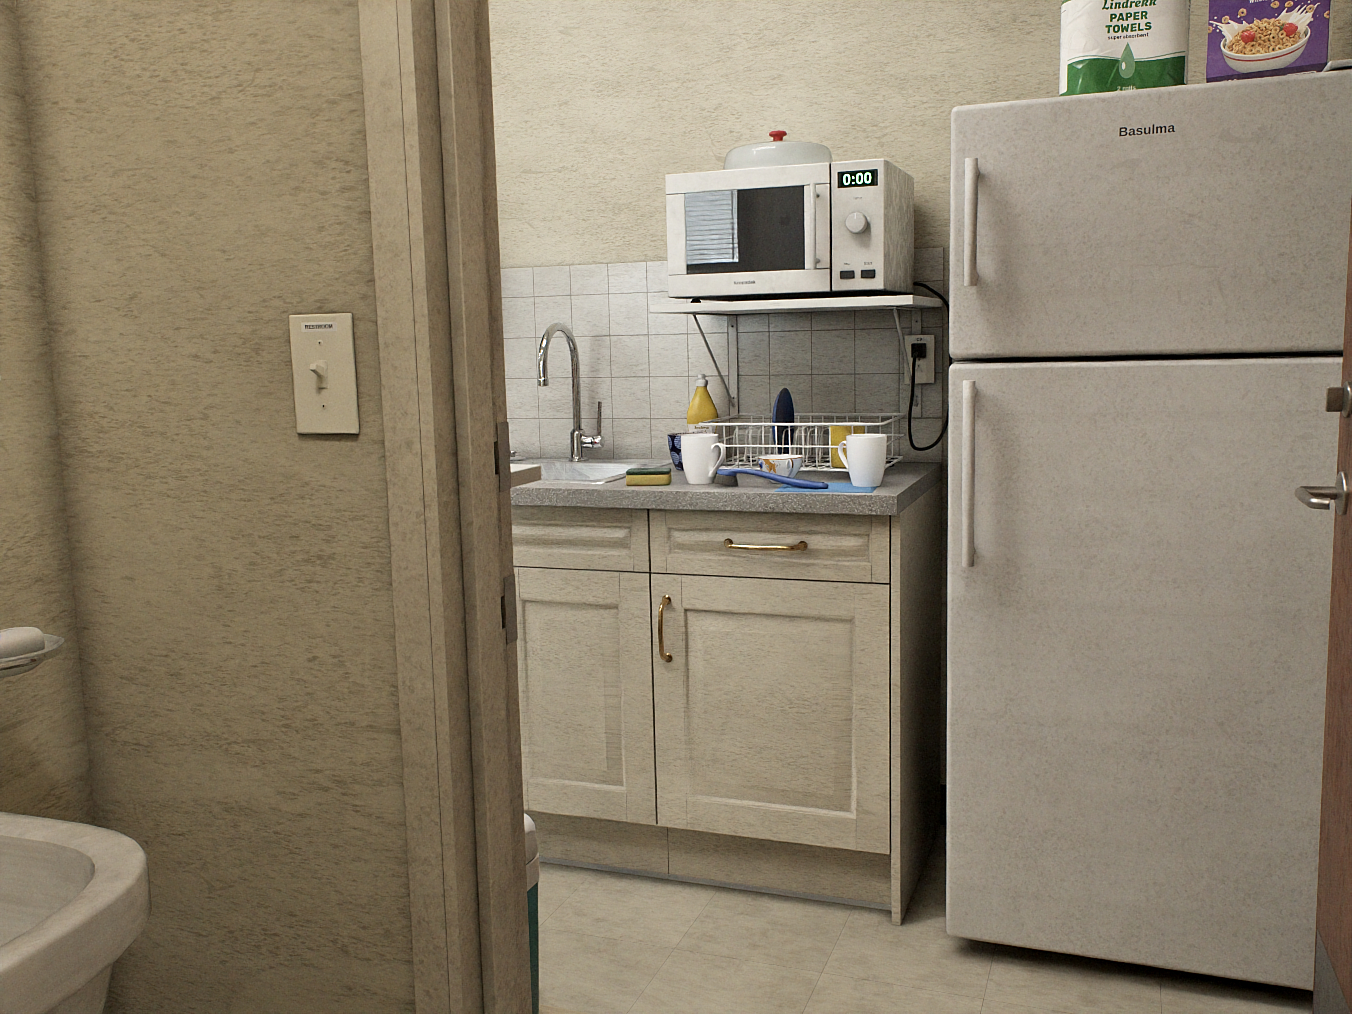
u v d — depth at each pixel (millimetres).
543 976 2403
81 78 1234
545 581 2750
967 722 2360
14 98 1251
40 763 1299
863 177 2535
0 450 1244
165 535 1278
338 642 1221
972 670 2343
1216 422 2136
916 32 2858
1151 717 2241
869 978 2366
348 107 1134
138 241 1238
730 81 3024
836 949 2479
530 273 3275
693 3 3030
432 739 1184
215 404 1233
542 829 2918
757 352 3088
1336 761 1866
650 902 2704
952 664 2355
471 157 1157
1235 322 2104
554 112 3196
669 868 2814
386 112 1108
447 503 1162
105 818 1362
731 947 2497
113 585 1312
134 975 1379
